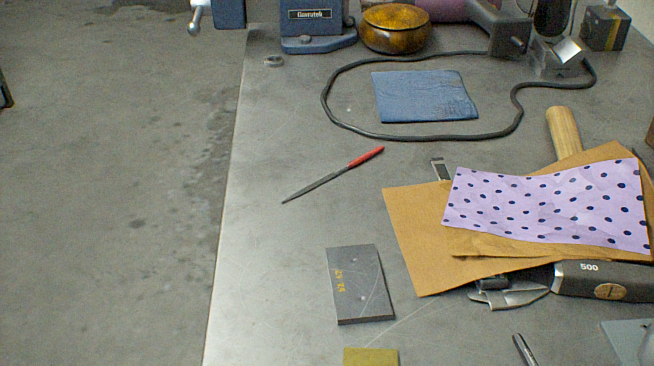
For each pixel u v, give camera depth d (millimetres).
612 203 607
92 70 2841
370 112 815
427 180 692
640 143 748
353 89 866
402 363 494
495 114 807
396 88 852
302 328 524
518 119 786
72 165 2226
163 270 1791
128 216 1989
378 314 526
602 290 536
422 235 611
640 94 846
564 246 570
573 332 518
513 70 909
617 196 612
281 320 531
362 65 927
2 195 2087
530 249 570
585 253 555
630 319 528
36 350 1566
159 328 1619
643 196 615
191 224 1956
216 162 2230
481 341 511
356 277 561
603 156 660
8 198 2074
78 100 2614
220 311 540
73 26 3262
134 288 1735
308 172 707
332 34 976
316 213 647
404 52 941
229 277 574
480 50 965
